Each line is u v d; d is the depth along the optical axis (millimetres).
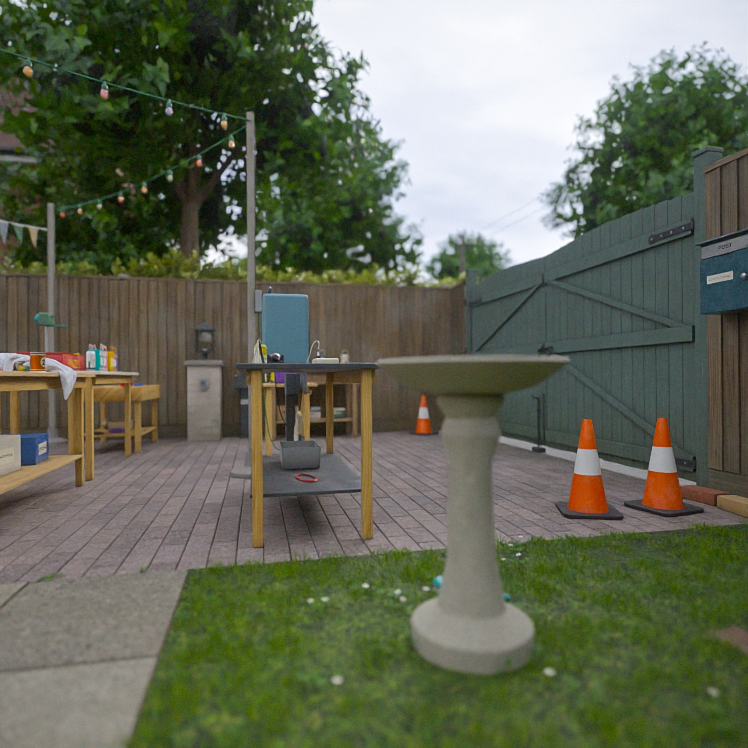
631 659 1208
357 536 2173
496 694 1079
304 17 8143
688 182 12307
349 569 1793
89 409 3420
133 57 6539
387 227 17029
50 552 2005
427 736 954
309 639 1313
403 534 2196
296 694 1084
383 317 6386
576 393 4105
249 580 1700
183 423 5879
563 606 1491
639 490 3010
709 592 1578
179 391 5875
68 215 7913
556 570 1745
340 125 9647
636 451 3425
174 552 1988
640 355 3418
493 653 1155
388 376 6391
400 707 1039
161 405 5833
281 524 2370
